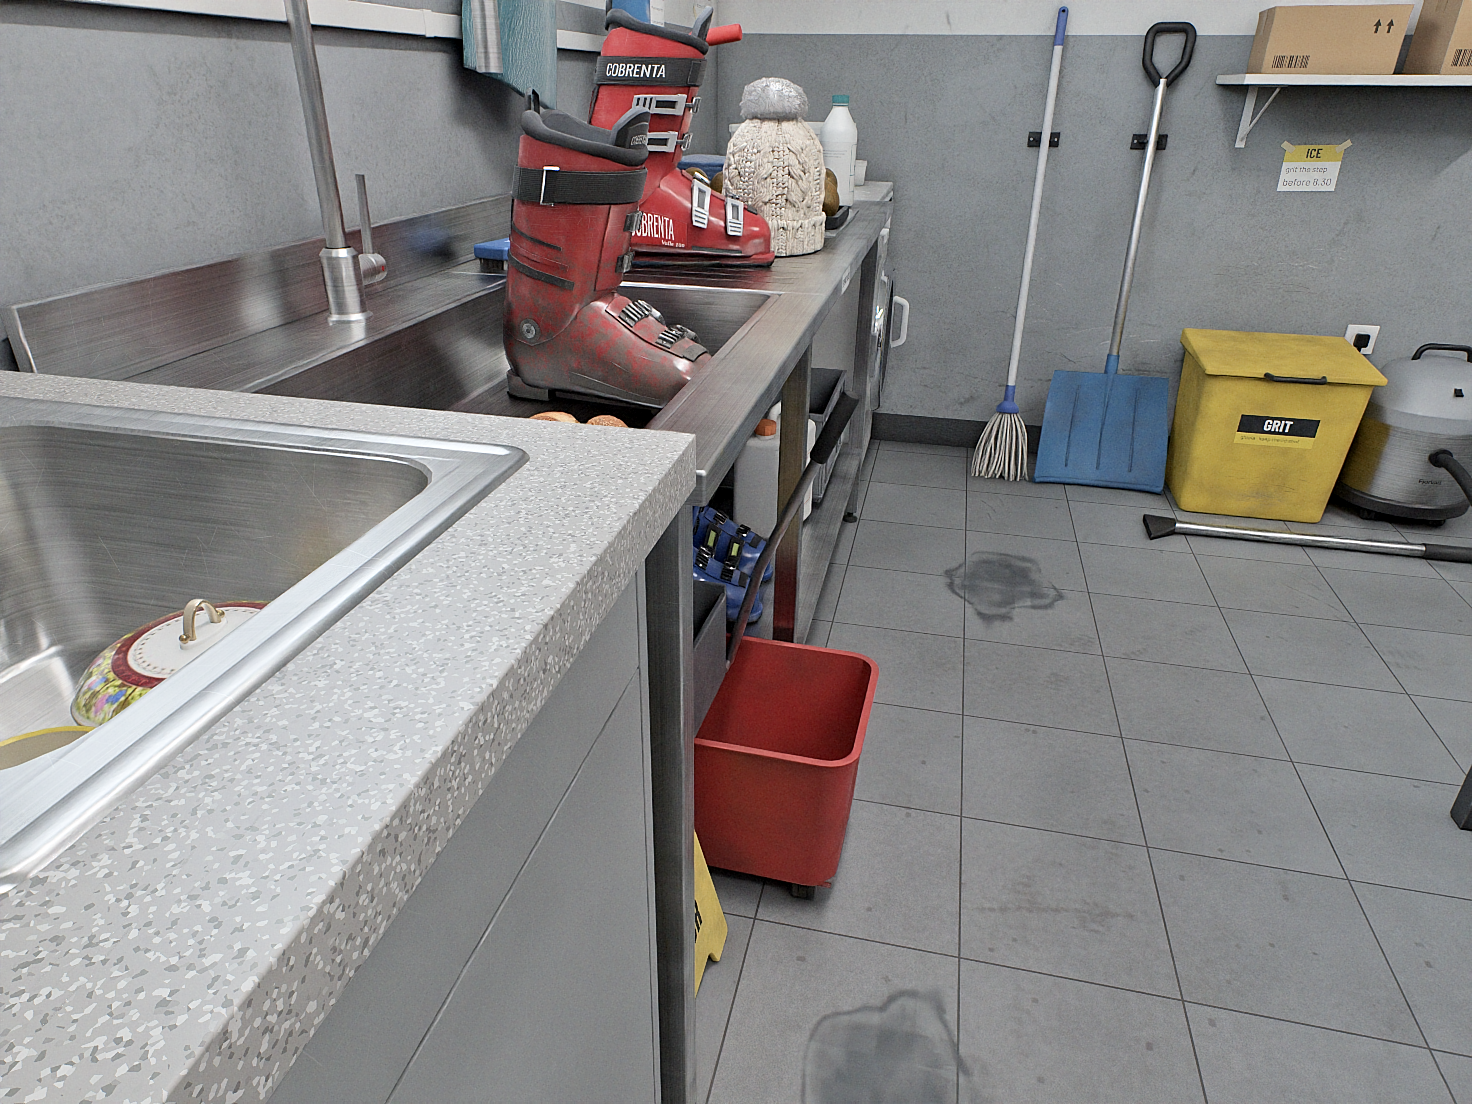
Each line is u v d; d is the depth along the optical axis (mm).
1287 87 2640
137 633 579
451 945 464
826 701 1564
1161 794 1683
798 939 1385
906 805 1646
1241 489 2742
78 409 676
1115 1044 1243
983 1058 1222
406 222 1314
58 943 268
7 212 800
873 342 2630
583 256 1129
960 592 2342
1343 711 1918
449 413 693
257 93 1061
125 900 282
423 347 1145
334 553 644
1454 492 2642
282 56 1093
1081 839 1579
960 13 2732
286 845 302
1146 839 1582
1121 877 1505
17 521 673
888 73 2837
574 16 1860
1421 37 2437
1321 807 1661
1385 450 2659
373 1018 399
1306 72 2392
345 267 1085
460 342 1231
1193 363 2784
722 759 1324
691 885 959
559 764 583
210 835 306
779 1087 1182
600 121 1380
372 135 1272
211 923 274
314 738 351
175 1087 232
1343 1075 1212
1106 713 1898
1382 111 2618
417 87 1363
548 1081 632
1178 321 2960
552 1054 633
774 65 2895
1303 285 2842
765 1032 1249
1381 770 1754
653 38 1320
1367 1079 1207
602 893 704
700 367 1160
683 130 1401
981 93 2807
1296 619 2249
